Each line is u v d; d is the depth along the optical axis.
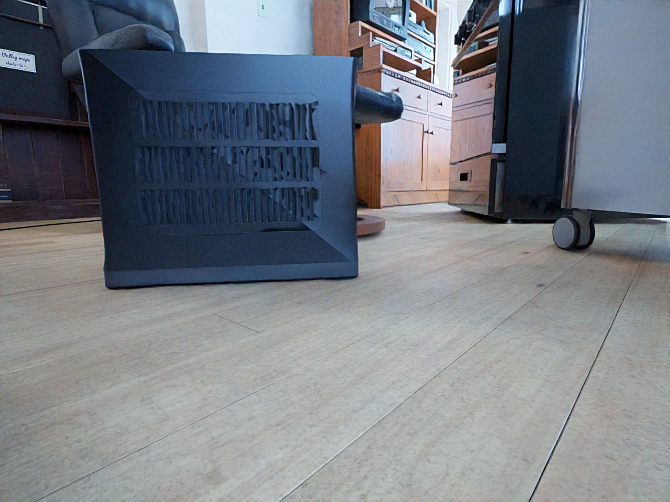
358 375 0.278
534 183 1.271
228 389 0.261
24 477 0.183
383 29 2.340
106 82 0.482
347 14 2.241
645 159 0.592
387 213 1.889
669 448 0.198
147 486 0.177
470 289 0.502
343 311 0.420
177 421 0.226
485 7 1.352
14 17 1.576
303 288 0.518
